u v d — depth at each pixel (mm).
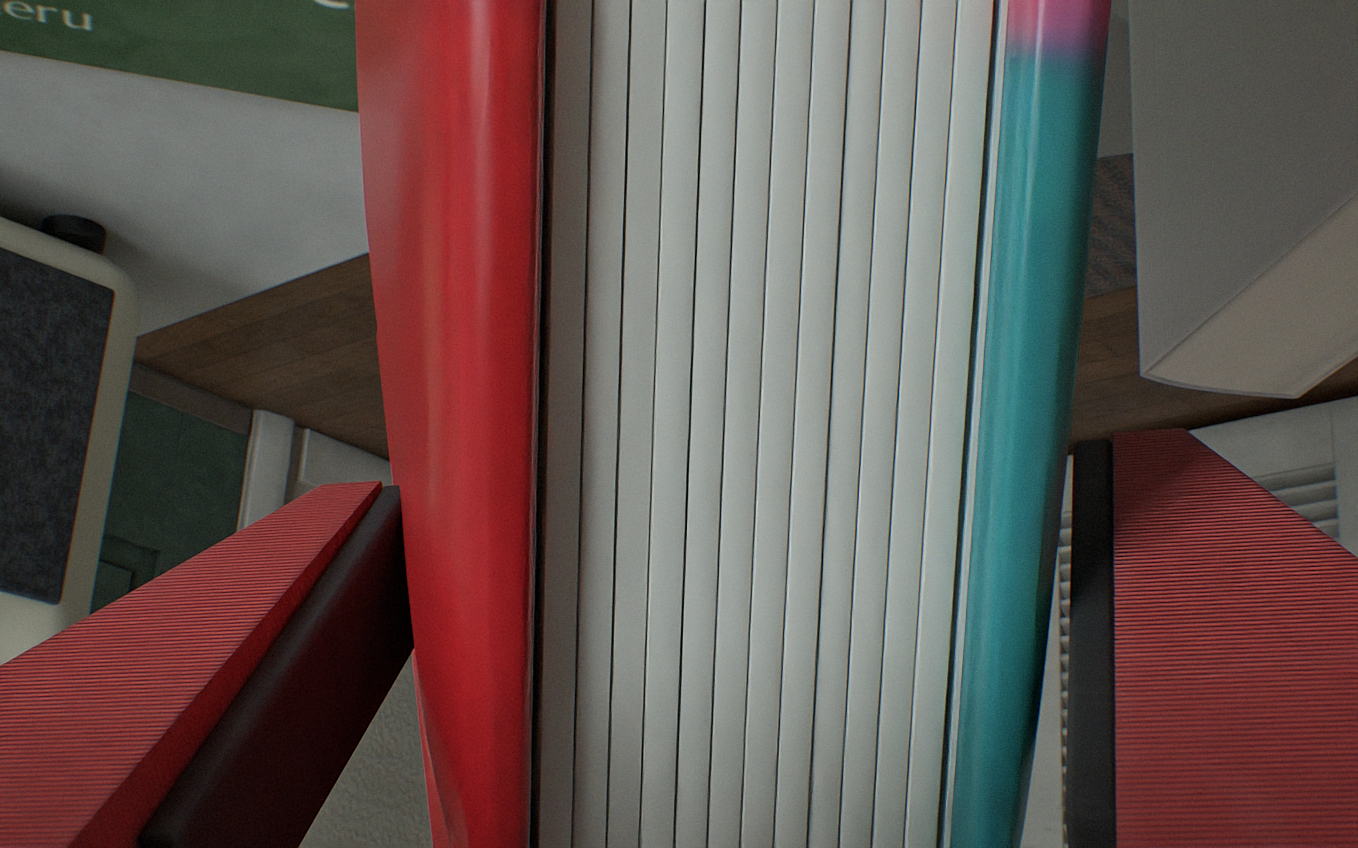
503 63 76
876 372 84
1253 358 269
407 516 96
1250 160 252
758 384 83
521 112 76
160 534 2720
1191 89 272
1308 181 237
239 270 708
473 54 76
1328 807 67
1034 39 79
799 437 84
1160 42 285
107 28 530
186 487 2769
